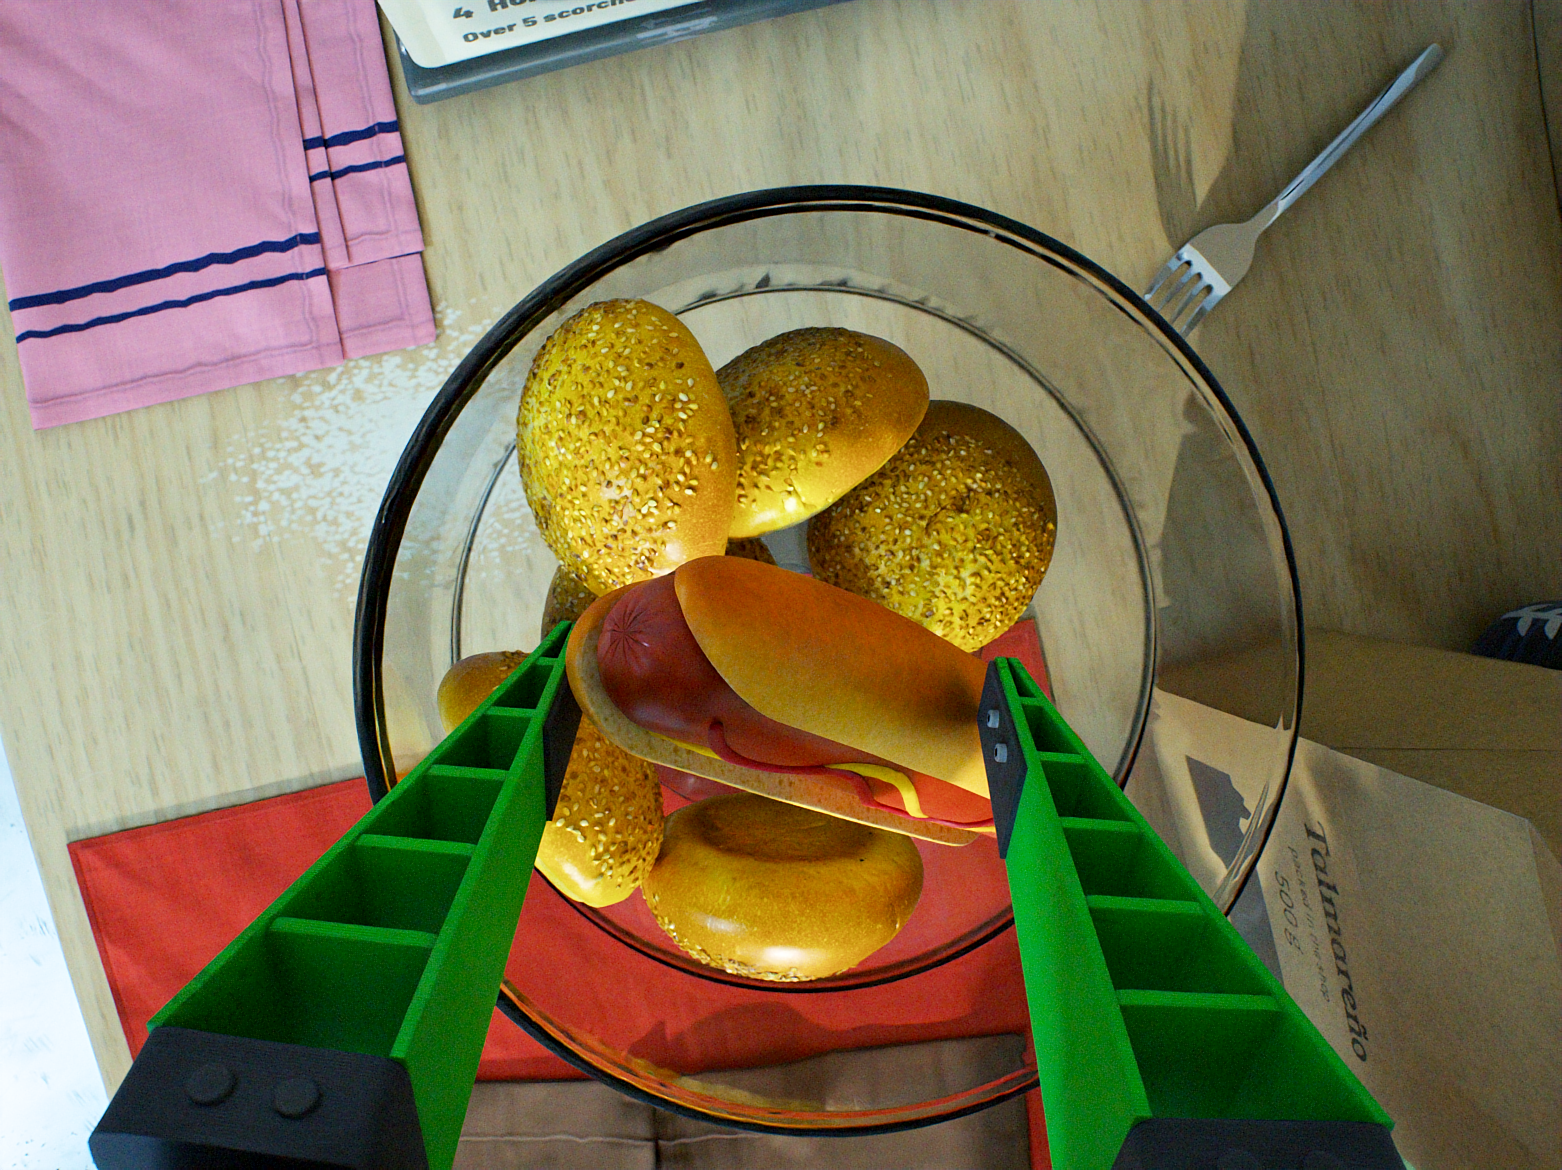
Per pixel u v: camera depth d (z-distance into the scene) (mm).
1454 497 442
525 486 264
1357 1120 107
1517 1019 245
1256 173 430
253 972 119
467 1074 130
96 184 398
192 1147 95
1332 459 438
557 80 411
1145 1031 121
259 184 402
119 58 396
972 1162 438
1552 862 207
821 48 417
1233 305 432
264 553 413
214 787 416
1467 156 436
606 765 253
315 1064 103
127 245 400
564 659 177
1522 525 445
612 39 387
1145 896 147
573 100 412
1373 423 438
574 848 246
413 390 414
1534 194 438
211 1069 101
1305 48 429
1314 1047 114
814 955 260
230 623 414
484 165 411
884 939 269
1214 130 428
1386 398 438
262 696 416
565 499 245
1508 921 238
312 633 416
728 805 308
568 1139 426
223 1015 115
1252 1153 101
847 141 419
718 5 388
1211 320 432
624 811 254
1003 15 421
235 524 412
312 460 413
